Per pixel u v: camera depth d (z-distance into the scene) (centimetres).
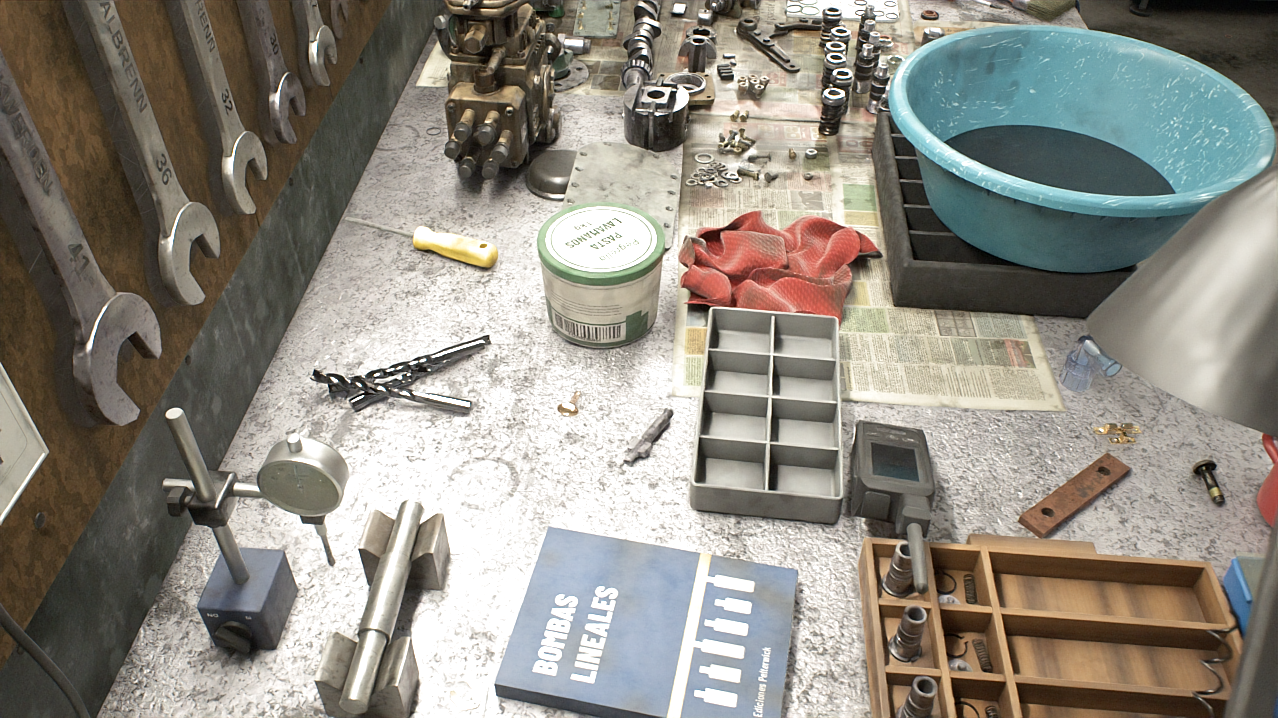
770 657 78.6
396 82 144.1
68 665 72.9
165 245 76.4
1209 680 78.4
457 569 86.6
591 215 107.5
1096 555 83.5
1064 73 122.0
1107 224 98.5
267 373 104.2
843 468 95.1
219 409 94.3
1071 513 90.5
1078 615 79.4
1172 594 84.1
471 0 114.0
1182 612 82.9
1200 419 99.9
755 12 167.0
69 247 63.9
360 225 123.2
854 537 89.2
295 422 99.2
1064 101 122.9
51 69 64.6
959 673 75.7
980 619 80.2
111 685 78.6
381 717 76.3
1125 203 94.2
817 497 88.1
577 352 106.7
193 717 76.8
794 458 93.9
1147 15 376.2
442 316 110.9
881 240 121.1
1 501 54.5
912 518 81.2
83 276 65.5
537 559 85.2
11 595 63.4
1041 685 75.2
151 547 83.4
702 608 81.8
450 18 150.9
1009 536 85.1
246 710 77.2
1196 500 92.4
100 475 72.3
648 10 157.8
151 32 76.1
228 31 88.5
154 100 76.9
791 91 147.5
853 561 87.4
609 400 101.5
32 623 68.5
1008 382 103.4
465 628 82.4
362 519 90.5
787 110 143.6
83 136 68.3
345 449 96.6
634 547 86.1
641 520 90.5
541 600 82.3
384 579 79.6
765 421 98.8
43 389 65.4
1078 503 91.1
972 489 93.3
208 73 81.7
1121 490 93.3
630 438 97.8
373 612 77.4
